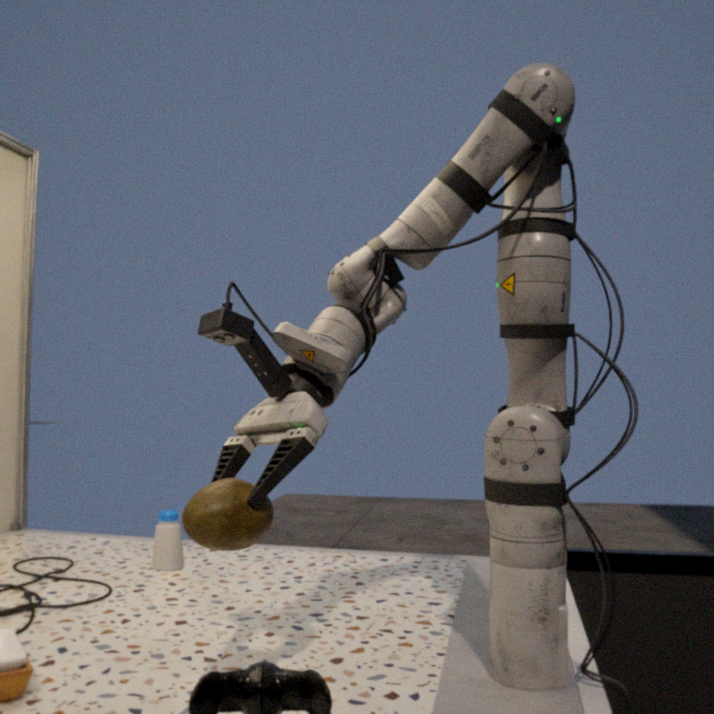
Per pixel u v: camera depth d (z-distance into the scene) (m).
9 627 0.975
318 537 5.350
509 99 0.826
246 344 0.733
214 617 1.045
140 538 1.609
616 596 1.786
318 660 0.879
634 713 1.759
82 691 0.771
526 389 0.881
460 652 0.912
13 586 1.159
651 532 5.545
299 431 0.697
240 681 0.476
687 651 1.741
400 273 0.863
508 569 0.810
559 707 0.745
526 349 0.861
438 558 1.439
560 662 0.799
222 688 0.471
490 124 0.832
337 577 1.285
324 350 0.732
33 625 0.988
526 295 0.828
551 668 0.795
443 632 0.987
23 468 1.684
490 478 0.830
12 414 1.676
